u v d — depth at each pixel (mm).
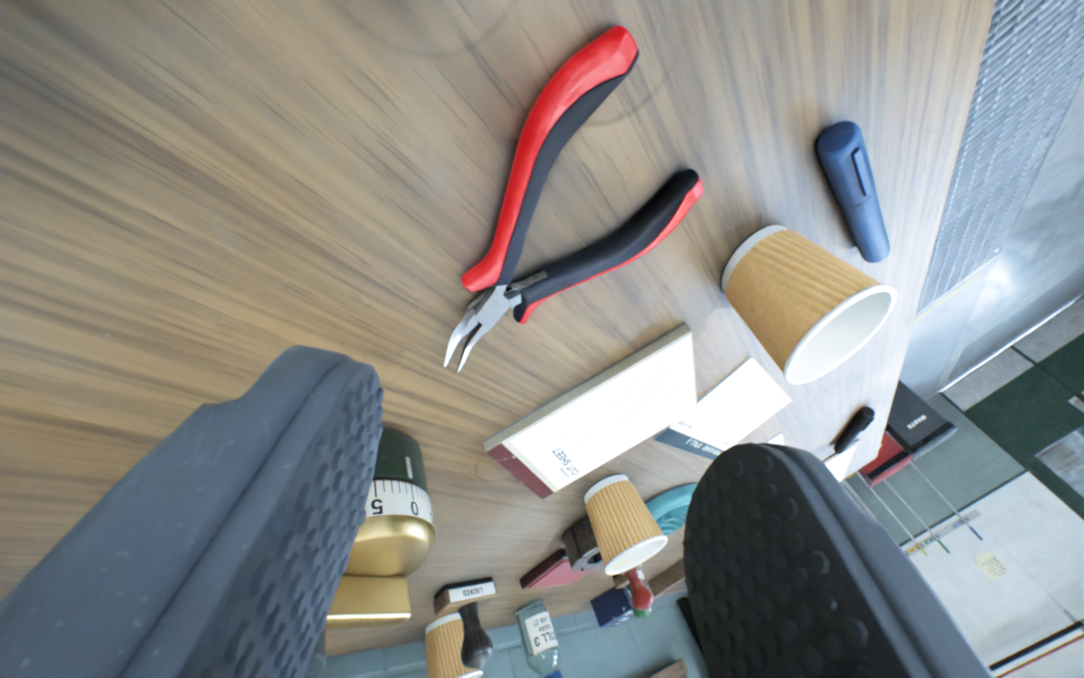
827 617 53
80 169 101
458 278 167
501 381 223
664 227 175
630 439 319
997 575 4306
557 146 133
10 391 129
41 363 127
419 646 530
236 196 118
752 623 65
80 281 117
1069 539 4104
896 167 229
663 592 875
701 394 333
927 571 4633
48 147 96
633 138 154
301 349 54
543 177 138
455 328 184
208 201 116
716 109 159
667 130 157
